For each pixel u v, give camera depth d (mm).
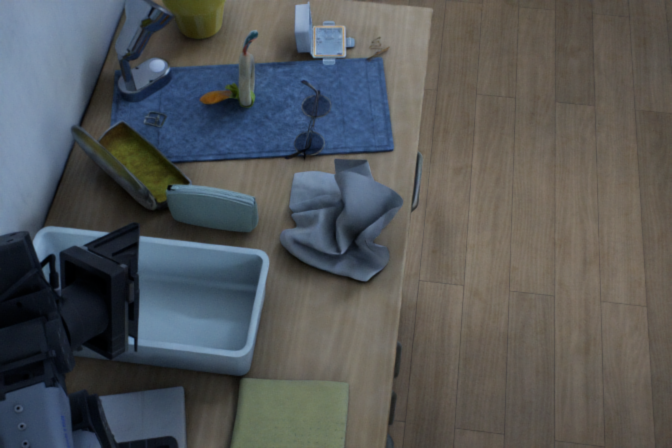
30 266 828
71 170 1273
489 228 2316
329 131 1306
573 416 2041
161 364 1097
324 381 1085
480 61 2632
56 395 754
